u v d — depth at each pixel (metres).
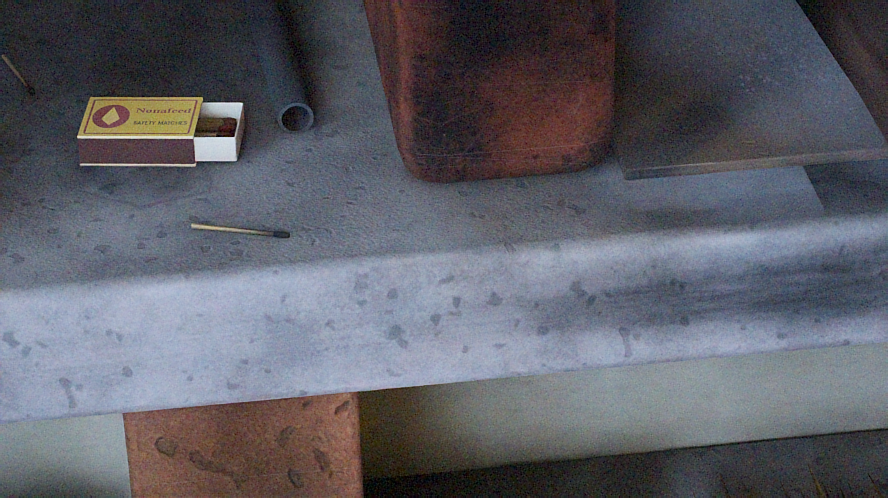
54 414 1.115
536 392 1.909
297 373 1.119
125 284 1.088
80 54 1.267
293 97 1.189
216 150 1.166
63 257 1.105
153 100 1.191
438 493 1.910
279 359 1.114
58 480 1.895
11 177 1.165
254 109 1.214
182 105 1.186
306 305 1.101
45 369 1.101
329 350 1.115
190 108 1.183
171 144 1.164
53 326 1.090
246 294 1.094
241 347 1.108
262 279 1.093
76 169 1.169
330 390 1.127
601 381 1.912
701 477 1.919
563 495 1.904
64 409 1.113
